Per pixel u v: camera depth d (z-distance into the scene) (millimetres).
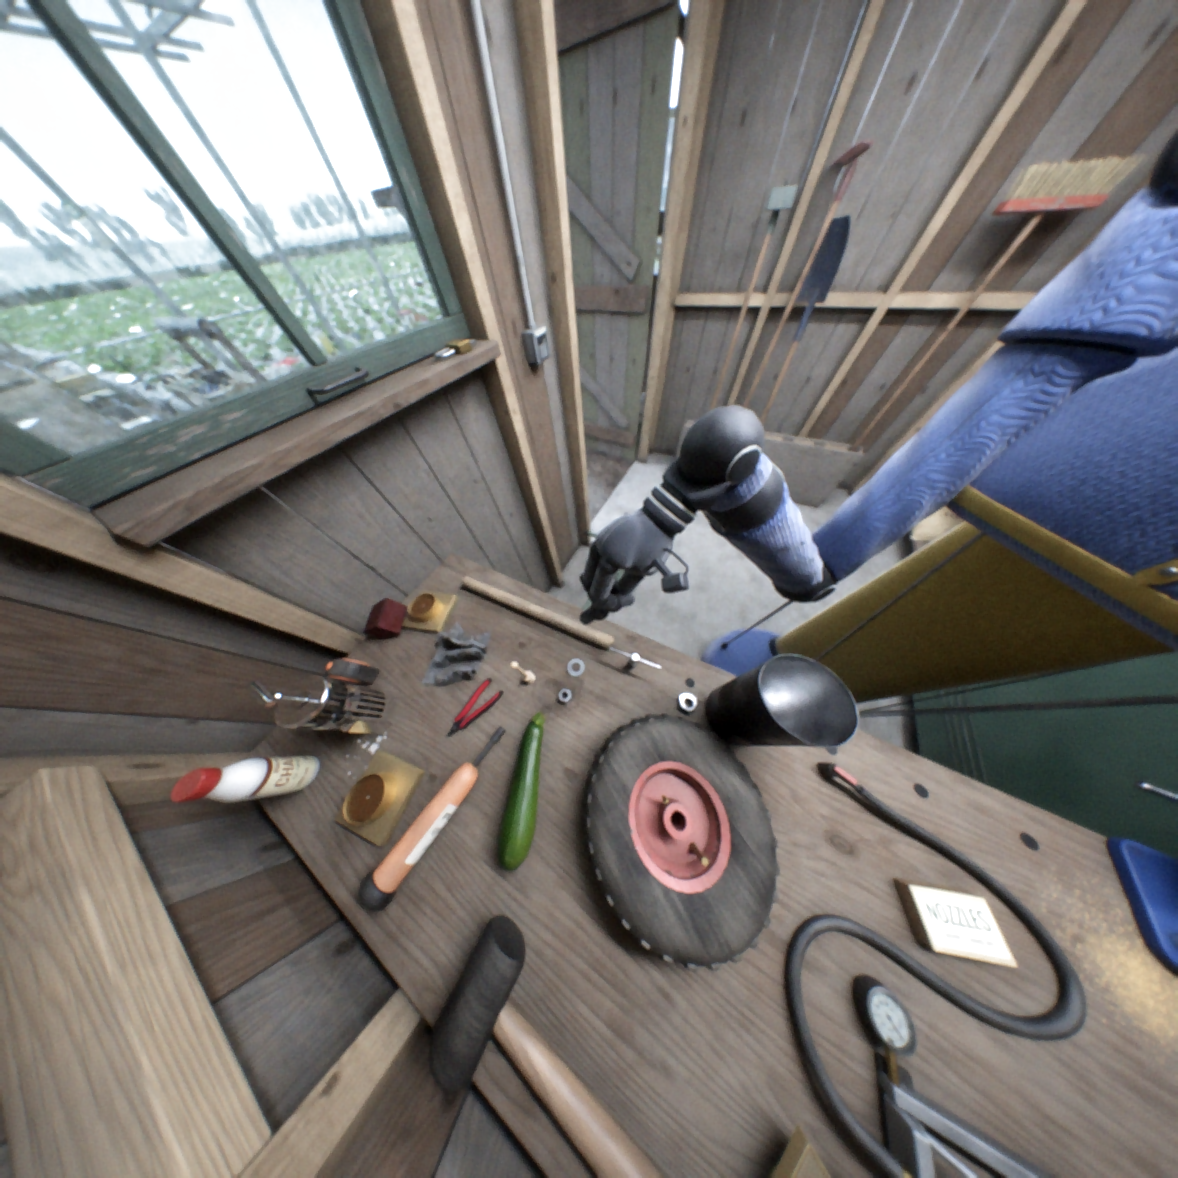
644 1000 298
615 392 2017
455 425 709
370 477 577
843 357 1493
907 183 1060
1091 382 288
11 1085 194
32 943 235
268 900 387
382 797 393
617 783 349
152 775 409
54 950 231
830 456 1631
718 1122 255
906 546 1653
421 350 565
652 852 331
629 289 1512
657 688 486
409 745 463
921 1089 257
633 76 1040
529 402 920
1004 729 810
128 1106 185
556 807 400
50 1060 199
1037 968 290
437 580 673
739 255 1388
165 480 352
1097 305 263
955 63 879
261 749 477
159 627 401
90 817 304
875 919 318
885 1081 255
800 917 323
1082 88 830
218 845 415
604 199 1325
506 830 351
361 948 396
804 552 393
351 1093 233
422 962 325
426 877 367
